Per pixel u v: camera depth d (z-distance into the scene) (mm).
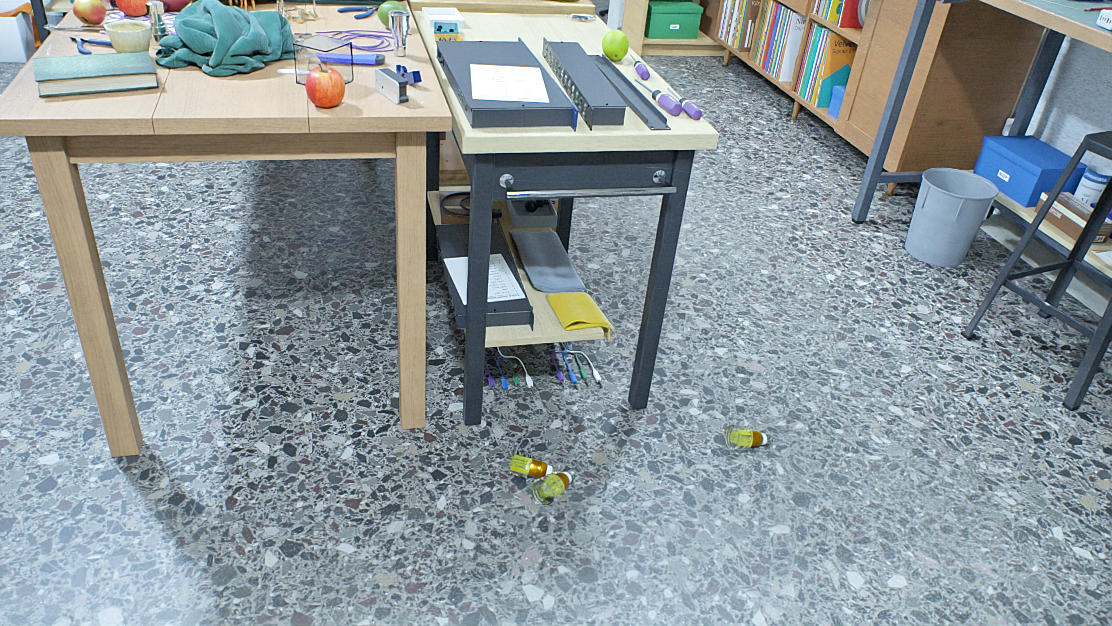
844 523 1855
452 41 1936
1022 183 2864
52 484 1756
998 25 2965
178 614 1527
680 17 4637
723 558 1743
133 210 2750
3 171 2900
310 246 2654
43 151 1451
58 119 1391
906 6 3105
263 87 1590
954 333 2548
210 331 2241
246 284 2444
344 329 2300
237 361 2146
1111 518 1939
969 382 2341
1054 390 2344
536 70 1808
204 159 1543
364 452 1912
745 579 1702
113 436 1804
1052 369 2430
